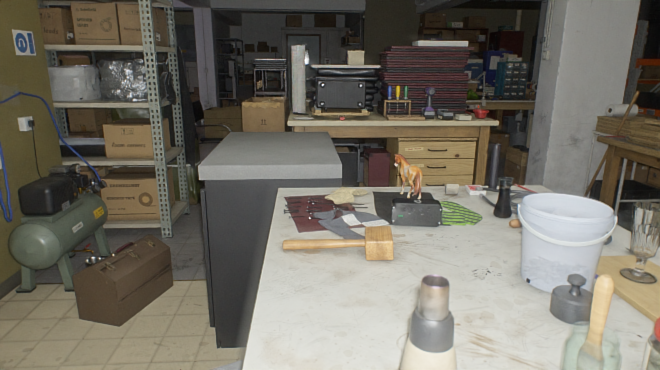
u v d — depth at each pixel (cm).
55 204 257.7
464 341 84.3
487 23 909.8
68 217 270.6
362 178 337.1
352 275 109.9
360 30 940.1
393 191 181.7
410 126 304.3
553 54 409.8
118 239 344.8
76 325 232.9
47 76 306.2
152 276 254.3
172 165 413.1
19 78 276.0
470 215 153.2
